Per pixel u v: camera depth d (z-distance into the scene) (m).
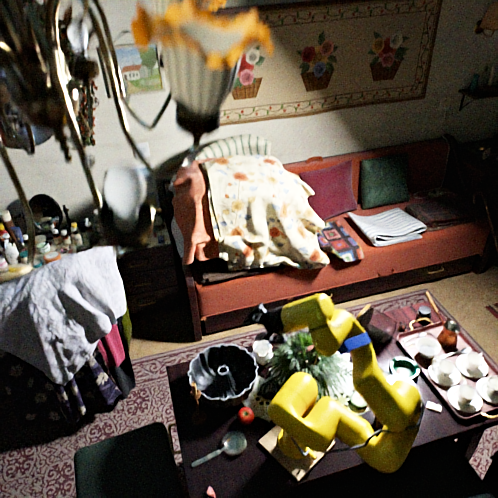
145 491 1.604
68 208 2.653
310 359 1.718
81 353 2.000
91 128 0.930
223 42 0.584
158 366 2.586
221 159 2.382
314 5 2.475
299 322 1.194
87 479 1.652
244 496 1.408
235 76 0.557
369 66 2.776
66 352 1.969
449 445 1.702
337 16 2.555
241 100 2.668
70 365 2.004
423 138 3.201
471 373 1.729
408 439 1.210
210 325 2.716
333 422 1.273
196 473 1.472
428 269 2.992
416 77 2.907
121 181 0.422
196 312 2.567
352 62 2.733
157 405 2.377
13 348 1.921
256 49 2.533
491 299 2.928
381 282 2.933
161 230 2.713
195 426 1.609
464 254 2.956
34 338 1.893
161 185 2.838
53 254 2.493
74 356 1.992
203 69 0.518
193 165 2.405
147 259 2.610
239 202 2.248
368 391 1.148
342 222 2.932
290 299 2.721
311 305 1.160
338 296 2.892
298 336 1.677
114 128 2.562
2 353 1.961
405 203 3.091
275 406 1.298
